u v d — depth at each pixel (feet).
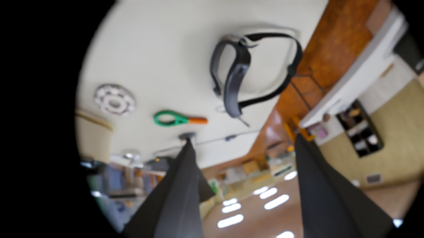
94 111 0.375
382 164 5.822
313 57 4.416
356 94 2.975
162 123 0.839
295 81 5.566
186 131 1.138
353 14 2.683
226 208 26.400
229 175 23.933
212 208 30.608
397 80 4.108
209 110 1.007
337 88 1.994
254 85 0.961
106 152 0.431
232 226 13.245
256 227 11.072
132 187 3.064
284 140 19.975
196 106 0.891
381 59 1.461
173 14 0.319
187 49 0.491
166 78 0.565
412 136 3.544
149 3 0.225
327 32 3.353
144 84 0.511
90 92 0.286
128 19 0.218
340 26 3.176
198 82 0.705
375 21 2.640
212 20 0.422
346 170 9.452
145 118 0.719
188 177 0.190
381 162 5.920
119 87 0.407
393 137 4.972
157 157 1.291
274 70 0.889
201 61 0.589
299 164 0.232
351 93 2.557
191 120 0.957
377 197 5.143
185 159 0.190
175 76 0.587
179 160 0.176
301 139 0.227
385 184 5.348
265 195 27.615
